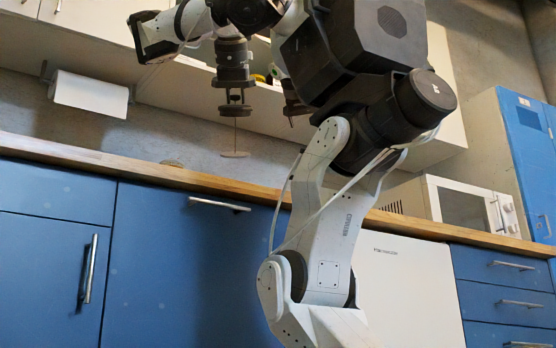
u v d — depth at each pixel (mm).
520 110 2729
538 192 2528
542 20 4178
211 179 1544
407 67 1263
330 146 1192
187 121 2368
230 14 1298
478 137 2740
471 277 1970
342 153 1192
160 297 1382
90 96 1981
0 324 1185
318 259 1230
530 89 3933
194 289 1435
